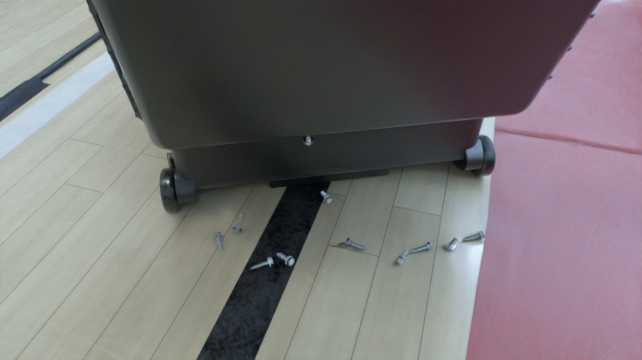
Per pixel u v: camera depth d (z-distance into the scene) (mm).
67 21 970
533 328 458
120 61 336
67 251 528
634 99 758
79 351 440
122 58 333
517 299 482
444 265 515
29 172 625
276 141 524
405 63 382
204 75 358
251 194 596
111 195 594
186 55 338
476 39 372
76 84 788
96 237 543
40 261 517
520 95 446
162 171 546
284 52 351
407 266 513
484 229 553
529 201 586
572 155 653
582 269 510
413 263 516
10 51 874
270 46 344
